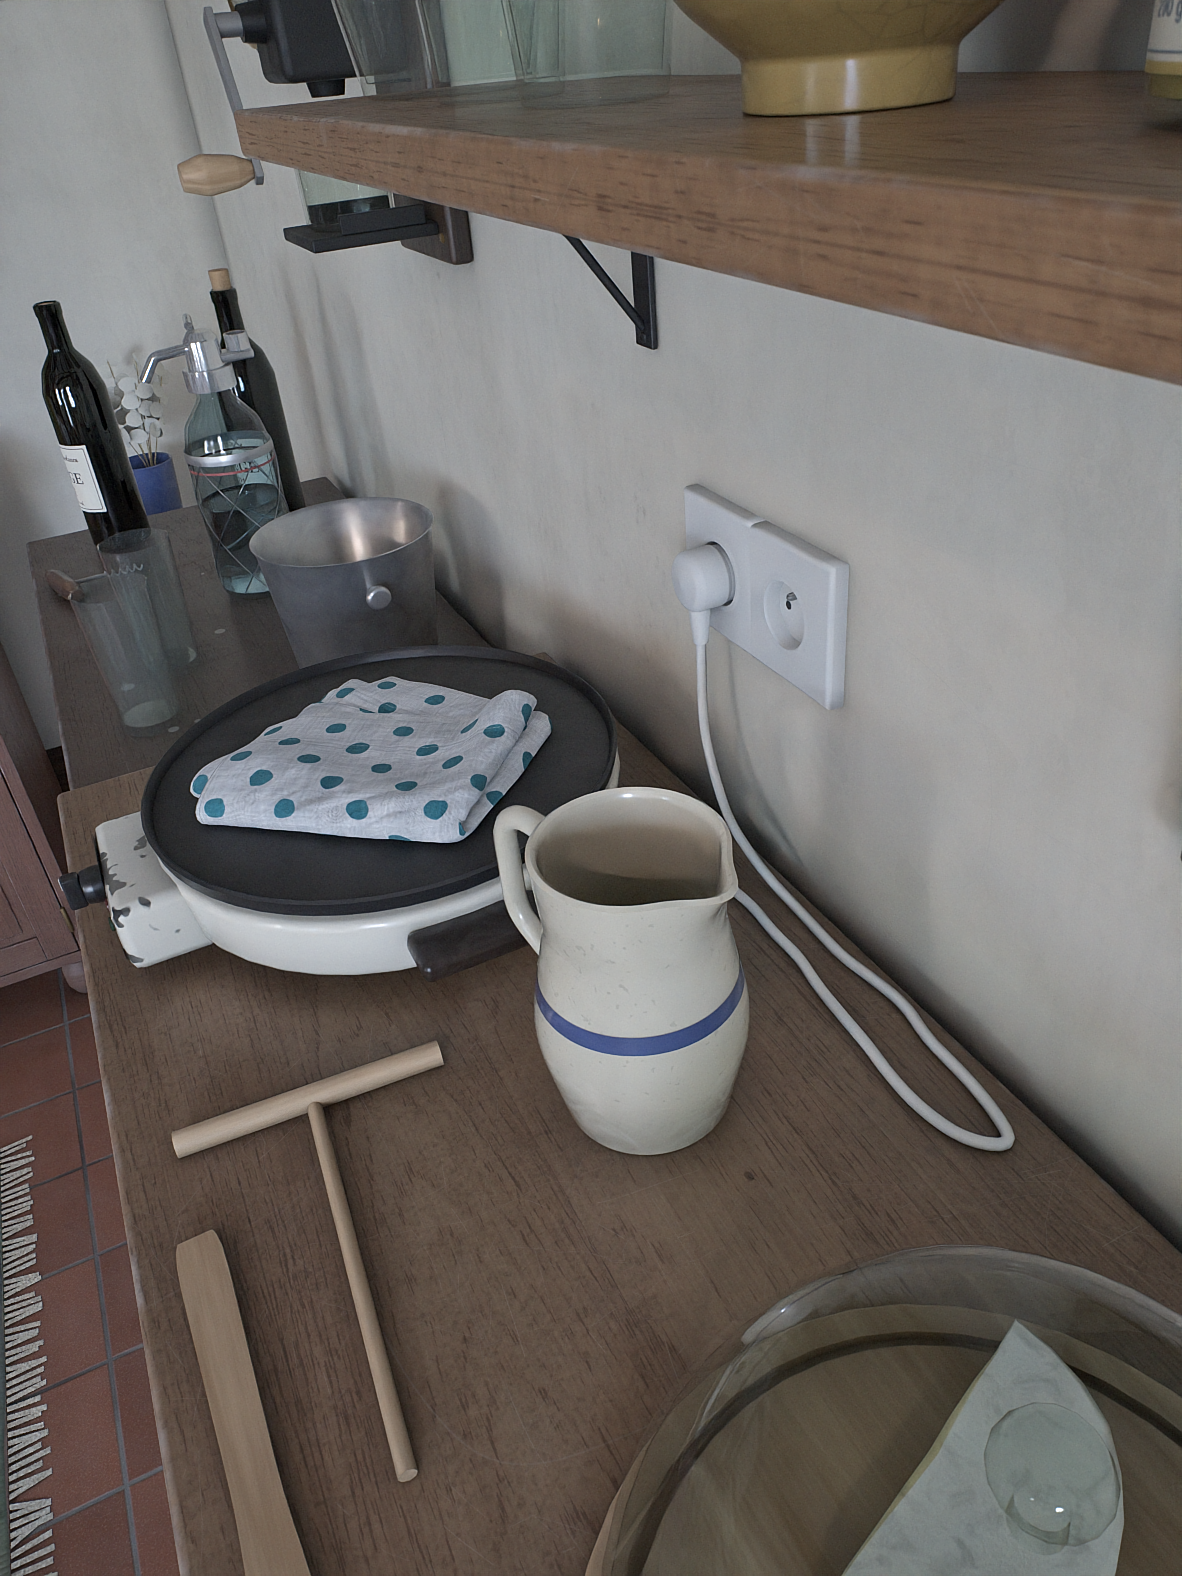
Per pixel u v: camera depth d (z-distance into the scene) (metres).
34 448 1.973
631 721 0.933
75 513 2.051
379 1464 0.450
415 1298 0.508
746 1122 0.575
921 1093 0.581
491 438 1.028
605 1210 0.539
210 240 1.945
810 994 0.645
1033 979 0.559
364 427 1.445
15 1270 1.523
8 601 2.070
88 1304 1.475
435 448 1.194
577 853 0.549
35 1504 1.273
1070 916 0.521
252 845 0.684
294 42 0.830
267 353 1.892
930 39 0.301
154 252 1.916
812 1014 0.633
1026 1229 0.513
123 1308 1.467
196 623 1.281
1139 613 0.432
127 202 1.866
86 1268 1.520
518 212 0.344
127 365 1.977
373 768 0.711
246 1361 0.483
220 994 0.683
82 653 1.238
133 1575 1.207
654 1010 0.503
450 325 1.034
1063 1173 0.536
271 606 1.304
